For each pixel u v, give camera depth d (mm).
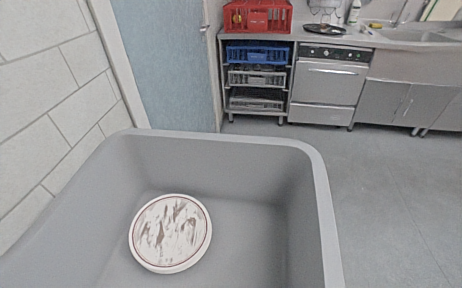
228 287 337
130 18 558
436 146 1717
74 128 421
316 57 1484
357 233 1191
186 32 987
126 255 382
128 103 594
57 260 271
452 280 958
